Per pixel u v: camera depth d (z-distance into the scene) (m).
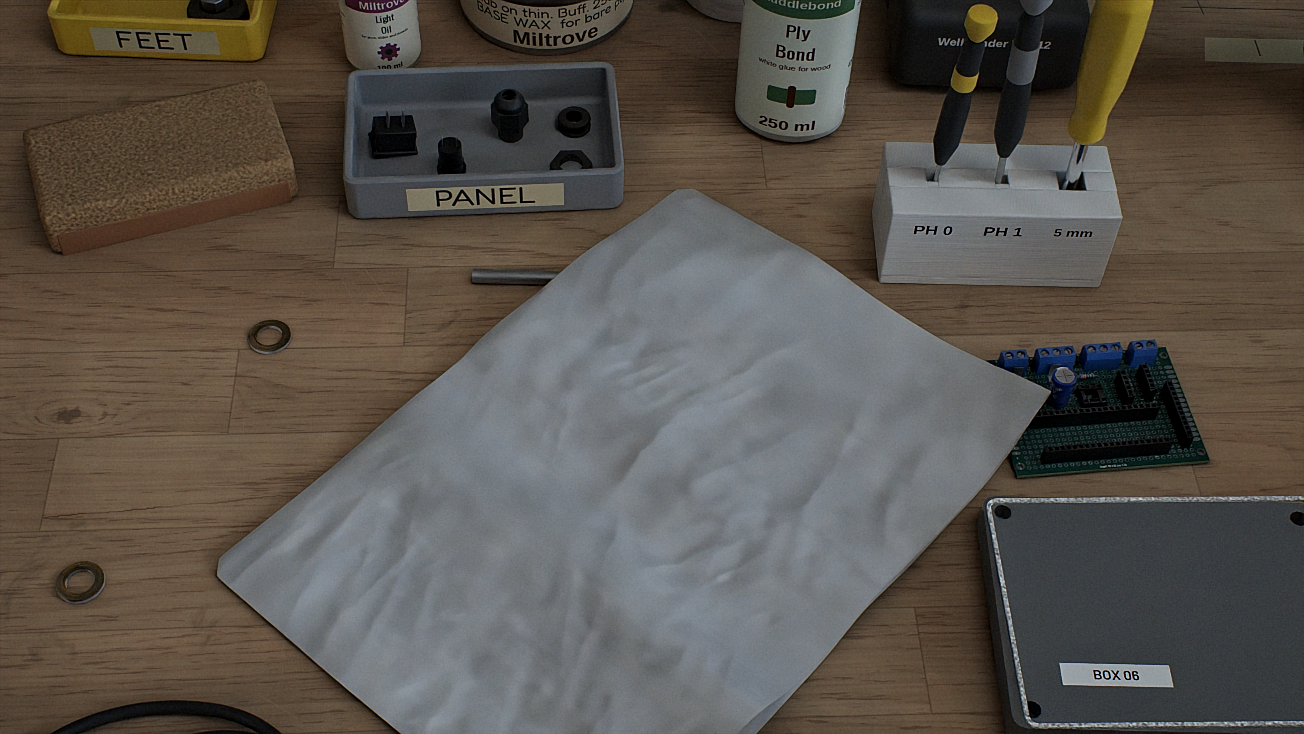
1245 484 0.715
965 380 0.736
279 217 0.795
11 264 0.773
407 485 0.694
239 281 0.770
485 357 0.740
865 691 0.651
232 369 0.739
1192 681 0.642
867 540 0.688
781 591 0.671
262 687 0.646
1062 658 0.646
